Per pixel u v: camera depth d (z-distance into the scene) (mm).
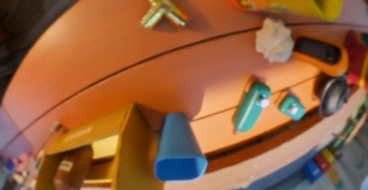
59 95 184
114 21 139
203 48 171
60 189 143
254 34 161
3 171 1274
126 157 131
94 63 165
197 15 146
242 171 275
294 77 204
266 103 182
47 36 126
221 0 135
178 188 289
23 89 160
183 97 209
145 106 213
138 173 140
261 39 144
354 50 126
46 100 184
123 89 193
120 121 168
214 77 195
